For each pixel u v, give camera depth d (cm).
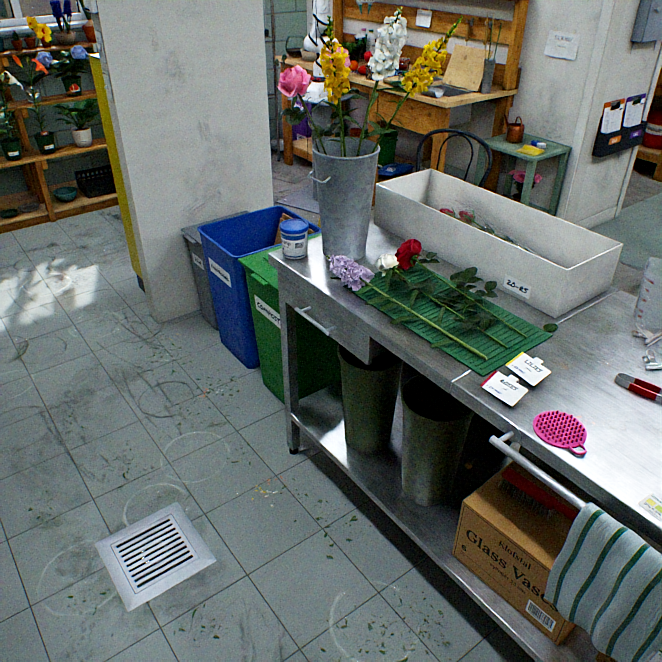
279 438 243.1
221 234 273.7
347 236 177.5
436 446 168.9
